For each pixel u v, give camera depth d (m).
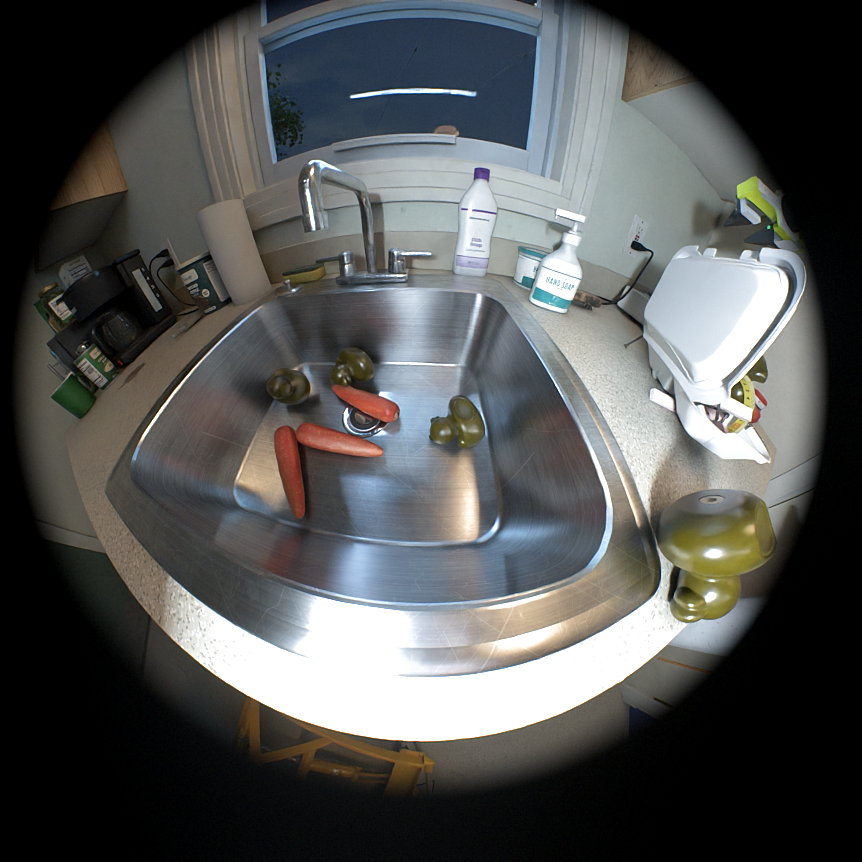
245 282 0.300
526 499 0.175
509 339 0.255
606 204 0.234
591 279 0.374
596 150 0.148
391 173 0.256
